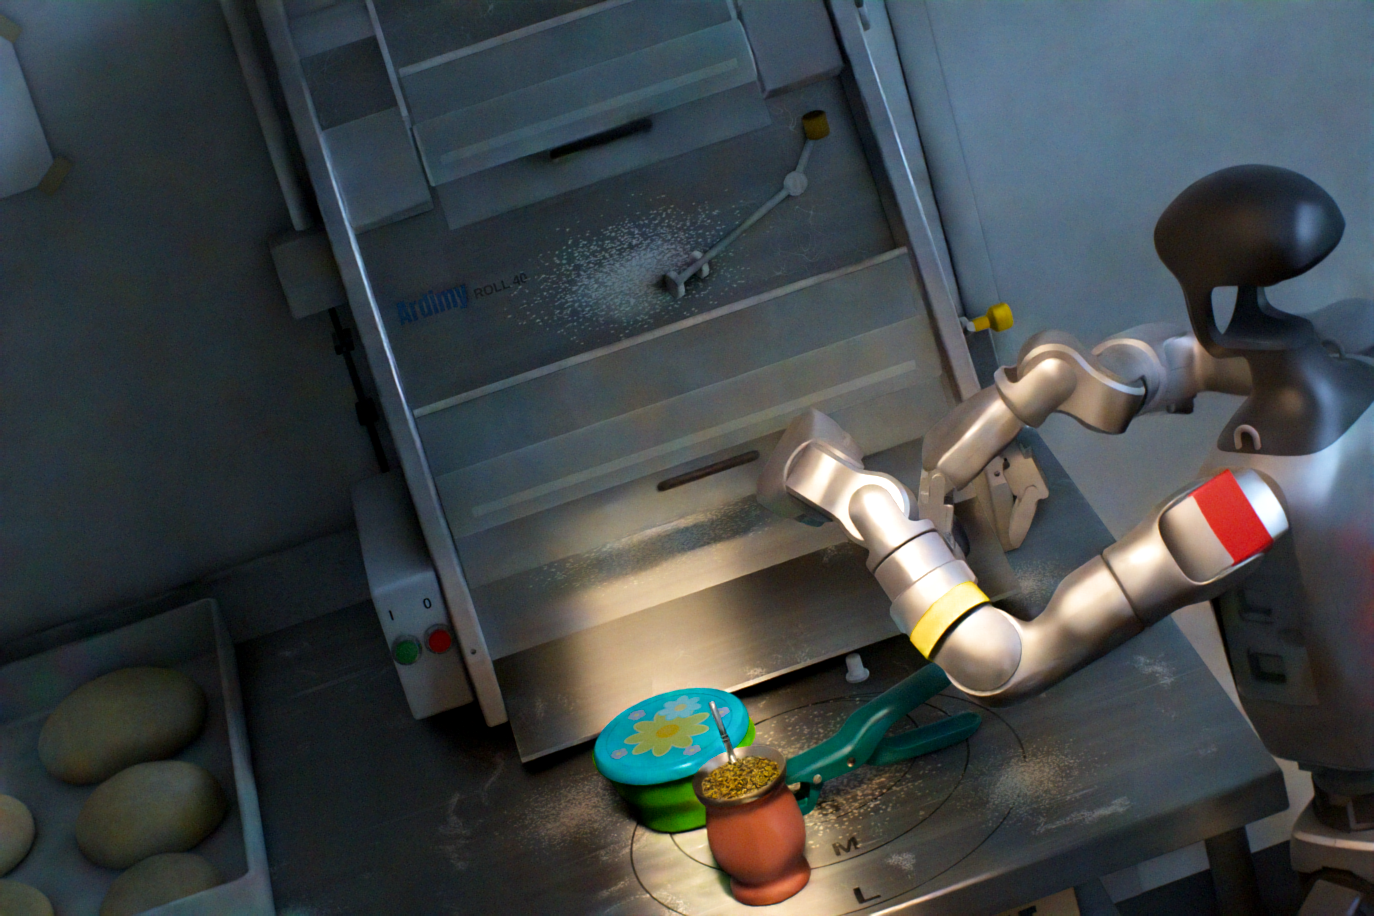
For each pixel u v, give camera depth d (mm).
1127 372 2554
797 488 2475
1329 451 2421
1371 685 2491
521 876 2830
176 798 3013
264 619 3399
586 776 2956
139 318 3274
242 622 3395
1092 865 2646
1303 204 2378
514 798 2956
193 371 3306
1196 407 3528
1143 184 3420
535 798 2945
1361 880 2596
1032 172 3392
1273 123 3421
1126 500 3555
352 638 3342
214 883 2884
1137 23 3351
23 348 3263
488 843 2896
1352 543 2438
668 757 2786
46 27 3147
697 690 2878
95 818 3021
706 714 2835
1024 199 3402
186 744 3195
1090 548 3078
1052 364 2540
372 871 2907
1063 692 2856
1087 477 3535
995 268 3425
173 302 3275
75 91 3176
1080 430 3513
